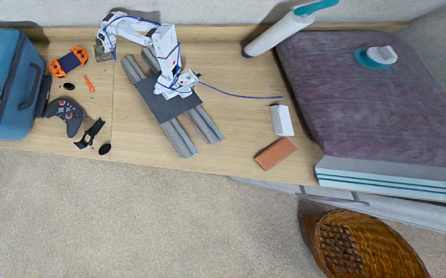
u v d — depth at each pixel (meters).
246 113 0.507
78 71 0.650
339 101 0.408
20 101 0.487
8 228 1.215
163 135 0.513
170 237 1.074
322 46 0.467
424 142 0.354
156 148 0.501
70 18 0.610
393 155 0.363
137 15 0.563
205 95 0.546
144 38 0.359
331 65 0.444
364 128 0.379
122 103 0.573
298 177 0.429
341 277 0.891
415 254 0.803
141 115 0.547
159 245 1.066
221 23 0.558
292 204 1.059
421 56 0.454
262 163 0.444
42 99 0.582
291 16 0.421
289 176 0.432
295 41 0.498
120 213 1.161
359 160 0.426
